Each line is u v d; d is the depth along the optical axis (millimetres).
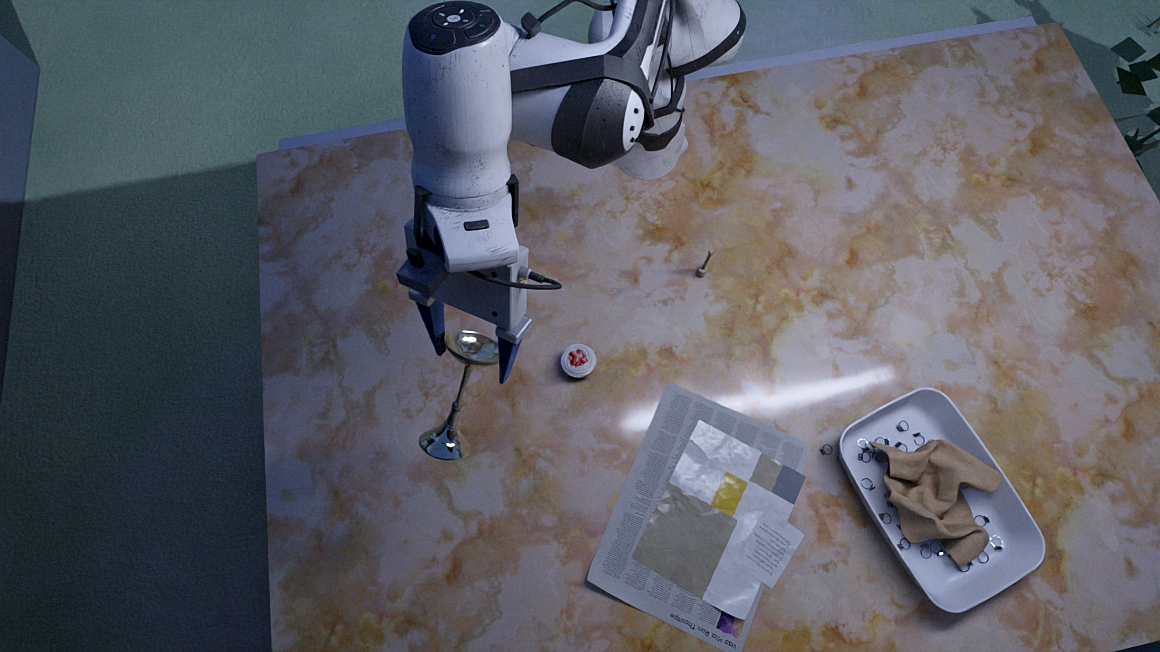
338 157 1302
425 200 513
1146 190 1258
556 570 1038
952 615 1008
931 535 989
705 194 1264
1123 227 1231
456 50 425
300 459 1101
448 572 1038
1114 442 1095
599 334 1170
